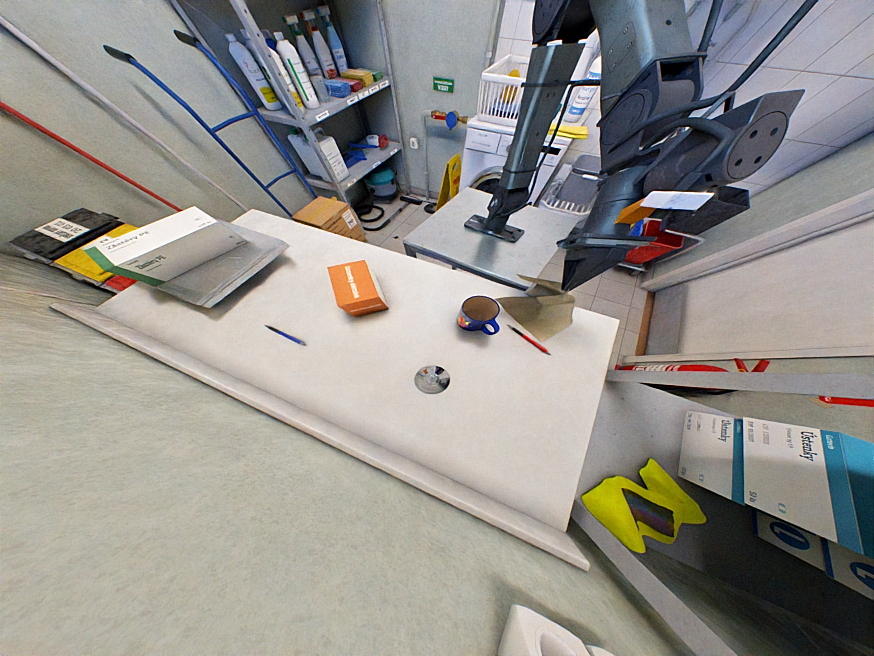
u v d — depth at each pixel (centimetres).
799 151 94.1
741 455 31.6
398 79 123.2
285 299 48.2
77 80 63.8
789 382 21.0
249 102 88.4
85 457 16.6
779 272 93.3
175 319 45.7
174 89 81.6
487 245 54.5
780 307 86.2
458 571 19.1
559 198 128.7
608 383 43.7
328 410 37.6
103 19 64.6
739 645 23.3
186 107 75.7
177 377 33.9
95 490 14.7
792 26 12.2
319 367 41.1
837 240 82.2
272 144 117.1
